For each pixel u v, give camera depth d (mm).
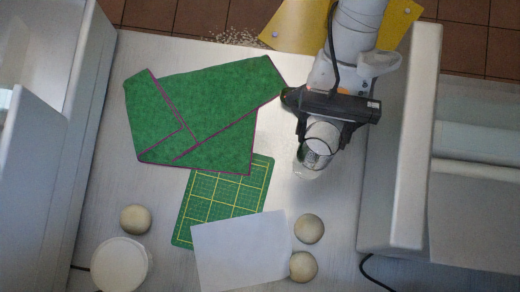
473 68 2253
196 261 1244
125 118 1307
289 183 1279
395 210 910
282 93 1275
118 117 1307
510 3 2305
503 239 886
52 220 1084
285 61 1333
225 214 1262
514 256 868
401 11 2283
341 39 859
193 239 1251
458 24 2288
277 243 1254
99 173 1283
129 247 1165
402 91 966
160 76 1326
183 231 1255
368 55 860
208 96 1305
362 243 1150
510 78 2246
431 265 1246
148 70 1309
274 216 1265
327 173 1284
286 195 1274
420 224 905
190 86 1302
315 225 1222
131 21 2288
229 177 1278
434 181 946
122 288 1150
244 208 1265
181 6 2300
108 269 1157
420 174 920
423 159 924
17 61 1082
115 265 1158
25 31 1097
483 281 1240
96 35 1179
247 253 1245
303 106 876
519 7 2302
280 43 2257
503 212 917
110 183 1279
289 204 1271
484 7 2301
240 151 1284
